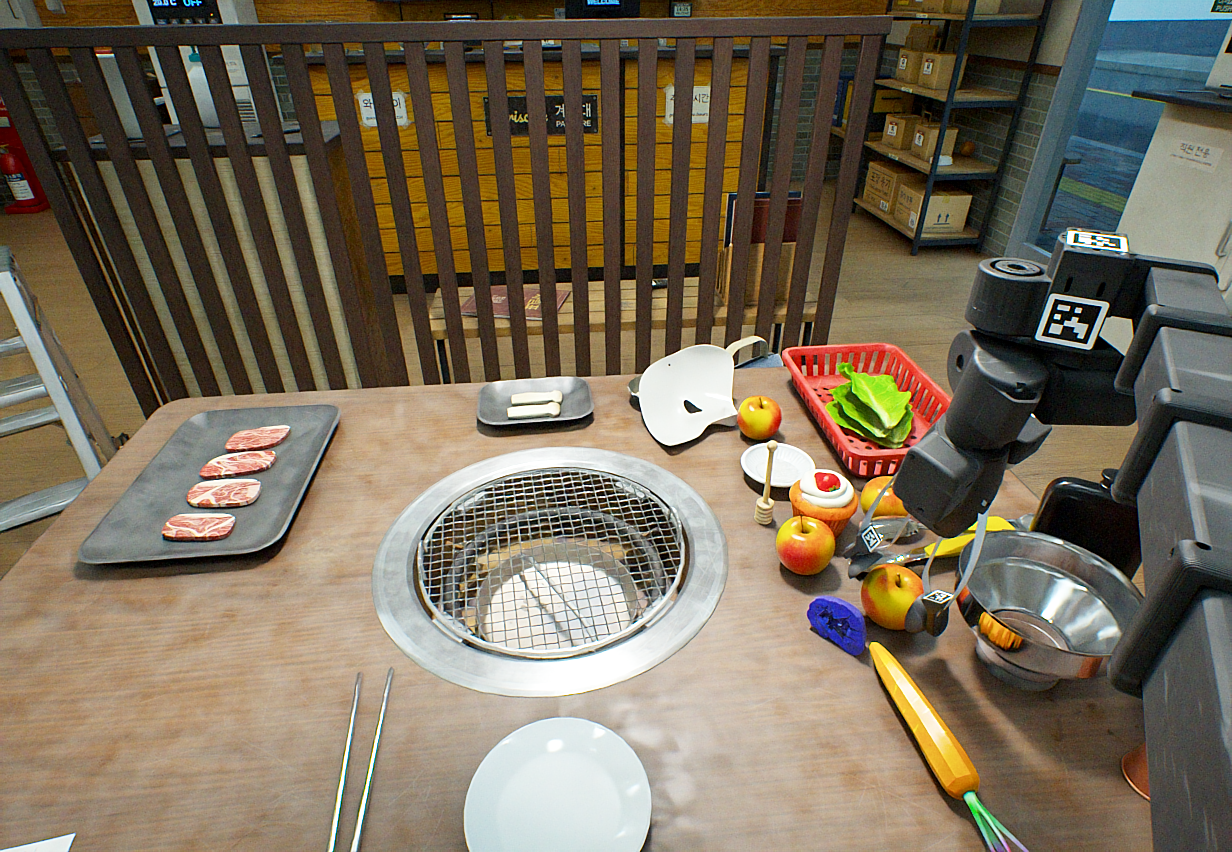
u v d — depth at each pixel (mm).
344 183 1813
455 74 1572
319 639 659
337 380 1961
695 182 3207
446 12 4497
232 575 733
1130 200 2406
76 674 628
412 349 2840
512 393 1047
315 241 1775
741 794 529
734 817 514
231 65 4228
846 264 3682
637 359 2016
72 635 666
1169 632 190
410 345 2873
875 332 2944
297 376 1942
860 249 3894
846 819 512
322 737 572
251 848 498
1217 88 2187
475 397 1053
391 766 550
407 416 1008
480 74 2880
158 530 789
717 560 743
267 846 499
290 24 1487
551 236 1795
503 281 3379
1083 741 564
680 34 1568
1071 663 534
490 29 1527
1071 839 499
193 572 738
